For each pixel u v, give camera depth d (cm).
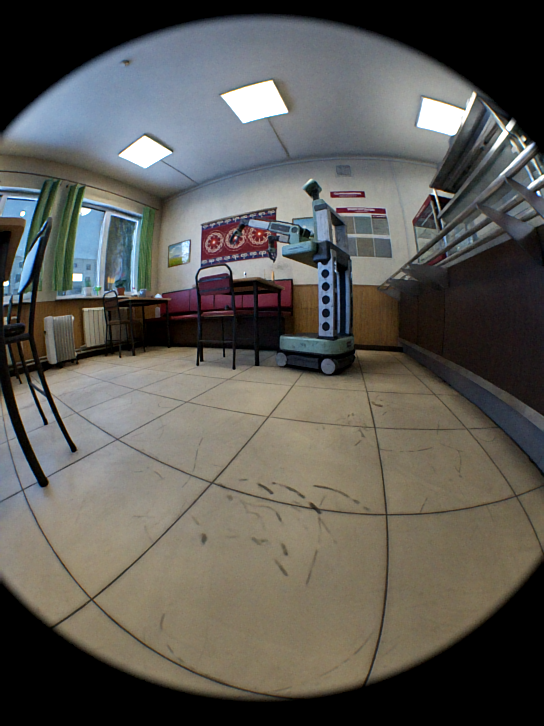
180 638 9.4
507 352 47.8
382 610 12.9
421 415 80.8
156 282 364.2
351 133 158.0
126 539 28.1
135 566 22.2
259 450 67.7
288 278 283.9
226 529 36.2
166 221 337.8
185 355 244.5
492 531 16.3
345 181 223.6
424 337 153.2
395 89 56.3
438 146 118.2
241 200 282.1
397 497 40.0
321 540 32.4
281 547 31.5
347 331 175.2
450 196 167.5
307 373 161.1
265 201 270.3
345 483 49.2
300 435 76.4
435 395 100.9
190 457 62.4
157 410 96.2
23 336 36.9
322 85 82.5
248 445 70.7
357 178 216.0
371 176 207.6
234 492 48.2
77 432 65.9
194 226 318.9
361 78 57.8
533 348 31.6
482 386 65.7
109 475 47.2
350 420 85.1
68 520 26.1
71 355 193.1
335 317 147.8
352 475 52.0
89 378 144.9
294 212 260.5
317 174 234.1
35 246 38.8
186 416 91.7
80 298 220.2
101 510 33.7
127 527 31.5
